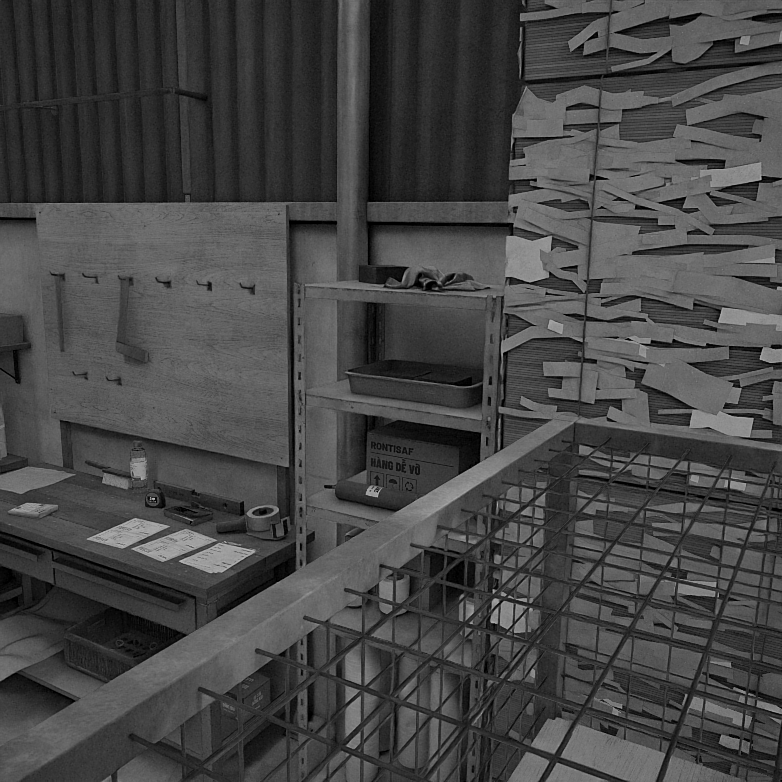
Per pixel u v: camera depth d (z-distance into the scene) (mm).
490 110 2245
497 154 2240
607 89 1296
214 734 2433
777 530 1278
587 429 1006
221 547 2567
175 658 439
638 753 1037
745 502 1299
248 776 2651
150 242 2871
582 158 1330
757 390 1262
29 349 3500
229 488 3014
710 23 1200
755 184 1211
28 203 3254
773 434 1261
